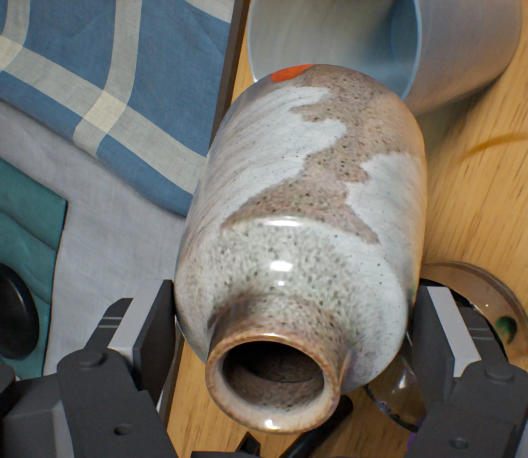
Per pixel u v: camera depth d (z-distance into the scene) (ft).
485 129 1.087
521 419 0.396
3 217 2.976
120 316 0.540
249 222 0.529
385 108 0.685
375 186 0.576
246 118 0.665
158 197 2.168
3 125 2.837
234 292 0.528
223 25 1.960
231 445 1.631
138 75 2.232
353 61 1.193
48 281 2.893
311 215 0.524
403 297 0.547
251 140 0.618
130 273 2.588
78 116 2.318
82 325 2.852
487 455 0.341
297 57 1.257
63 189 2.718
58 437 0.437
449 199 1.150
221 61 2.004
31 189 2.799
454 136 1.119
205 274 0.547
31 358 3.118
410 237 0.584
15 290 2.957
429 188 1.166
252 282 0.523
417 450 0.343
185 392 1.685
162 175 2.158
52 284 2.894
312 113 0.633
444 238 1.173
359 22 1.169
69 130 2.319
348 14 1.177
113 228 2.593
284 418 0.535
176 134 2.154
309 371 0.640
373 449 1.379
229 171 0.594
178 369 1.676
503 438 0.354
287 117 0.631
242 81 1.345
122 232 2.572
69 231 2.761
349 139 0.608
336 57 1.210
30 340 3.006
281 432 0.533
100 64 2.327
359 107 0.658
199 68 2.035
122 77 2.279
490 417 0.371
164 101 2.165
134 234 2.512
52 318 2.986
